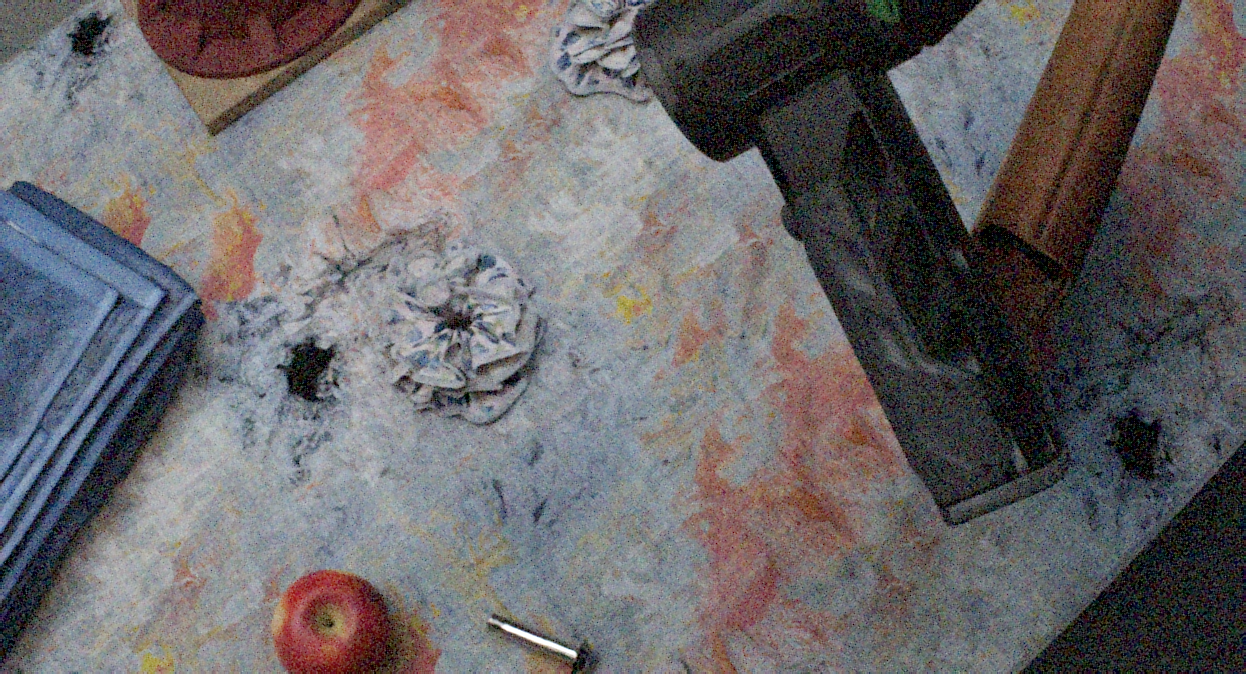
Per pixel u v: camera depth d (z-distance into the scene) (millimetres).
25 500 653
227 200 812
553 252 774
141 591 703
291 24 836
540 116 818
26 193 744
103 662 686
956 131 789
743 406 722
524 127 815
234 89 829
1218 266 734
